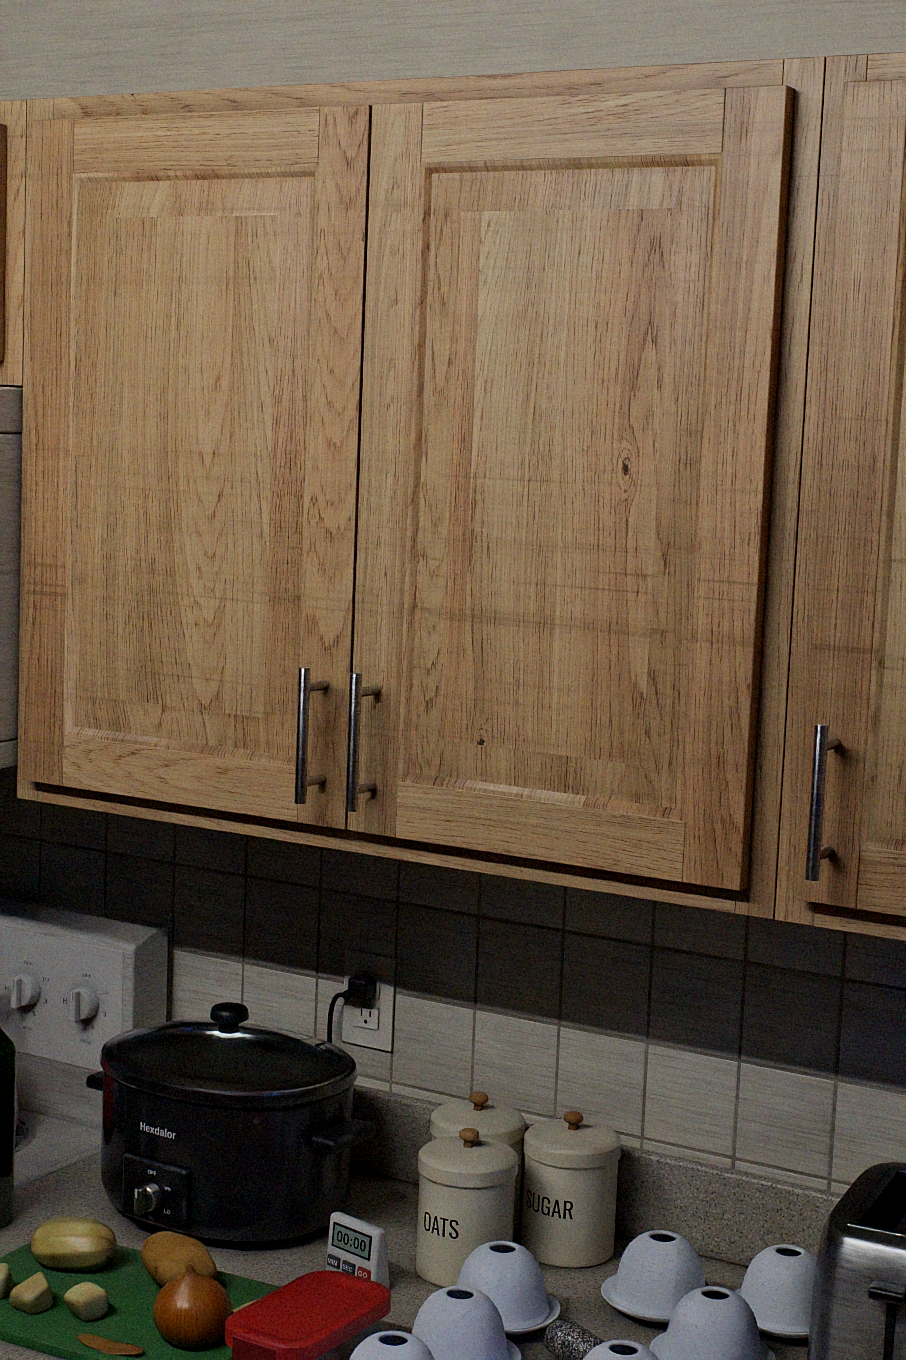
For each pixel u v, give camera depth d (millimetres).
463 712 2015
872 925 1847
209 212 2114
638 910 2301
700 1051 2279
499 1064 2407
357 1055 2504
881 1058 2175
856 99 1769
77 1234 2134
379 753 2065
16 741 2331
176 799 2197
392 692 2052
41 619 2267
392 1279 2182
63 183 2201
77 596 2250
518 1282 2044
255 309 2095
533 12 2270
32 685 2282
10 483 2282
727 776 1882
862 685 1811
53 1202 2356
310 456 2076
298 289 2073
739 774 1876
